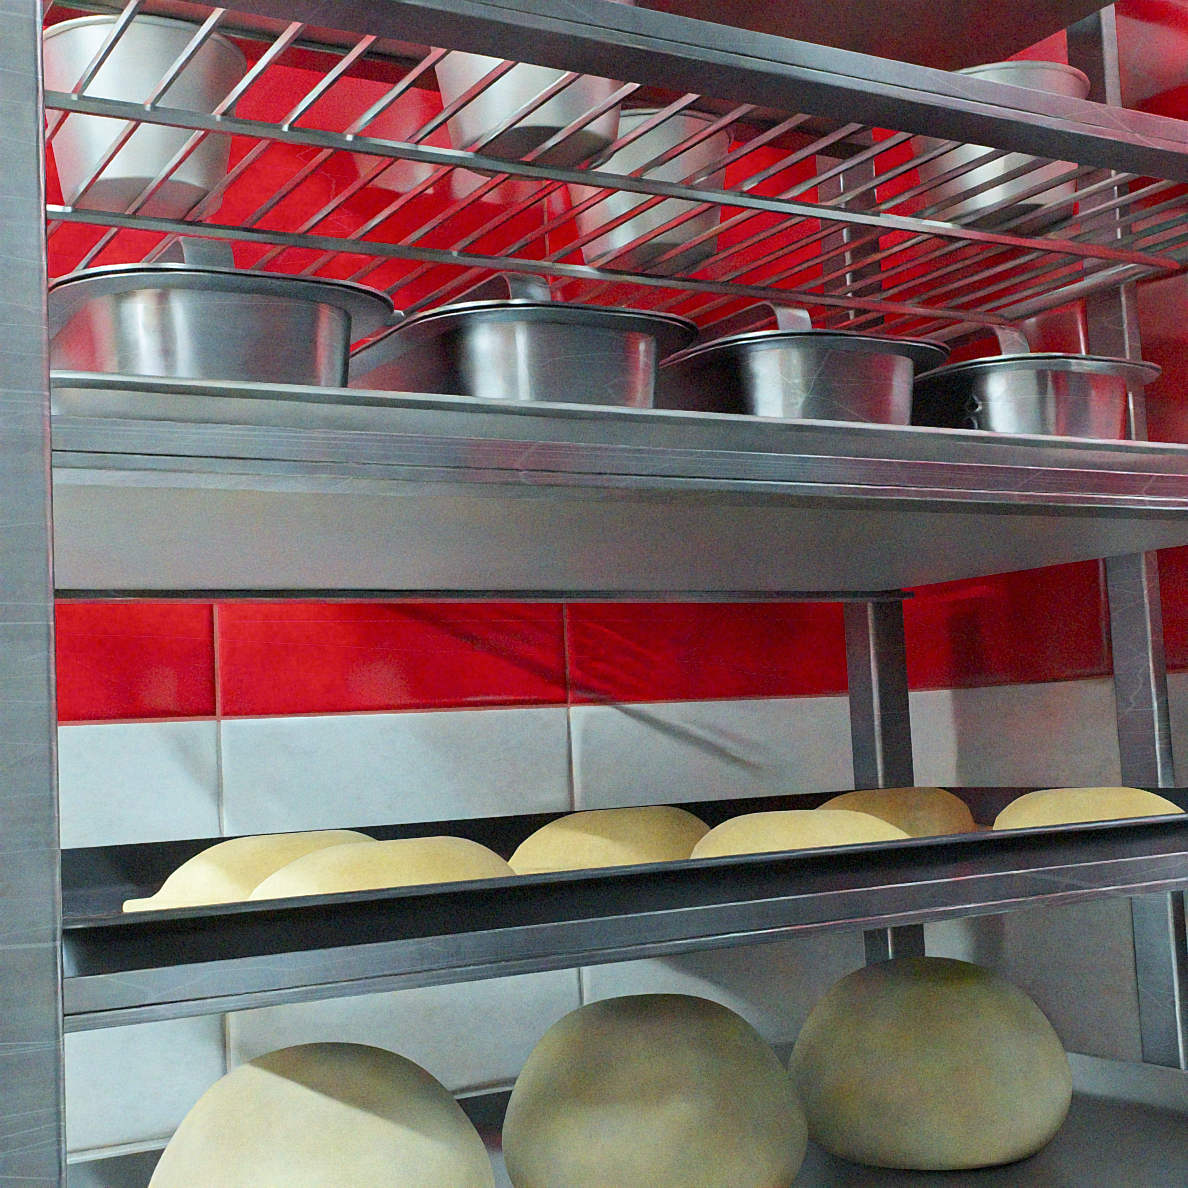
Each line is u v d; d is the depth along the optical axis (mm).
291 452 405
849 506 510
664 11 746
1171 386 835
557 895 444
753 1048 613
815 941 1001
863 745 925
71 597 681
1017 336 711
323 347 514
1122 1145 691
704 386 631
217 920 397
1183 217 691
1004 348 705
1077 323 888
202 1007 381
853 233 941
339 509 492
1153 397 845
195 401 406
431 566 662
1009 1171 660
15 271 351
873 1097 648
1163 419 839
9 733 341
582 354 558
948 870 514
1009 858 526
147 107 512
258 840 563
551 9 455
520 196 949
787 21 763
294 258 876
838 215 646
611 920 436
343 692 866
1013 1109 642
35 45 358
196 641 830
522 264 695
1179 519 589
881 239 1026
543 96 525
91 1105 784
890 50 802
